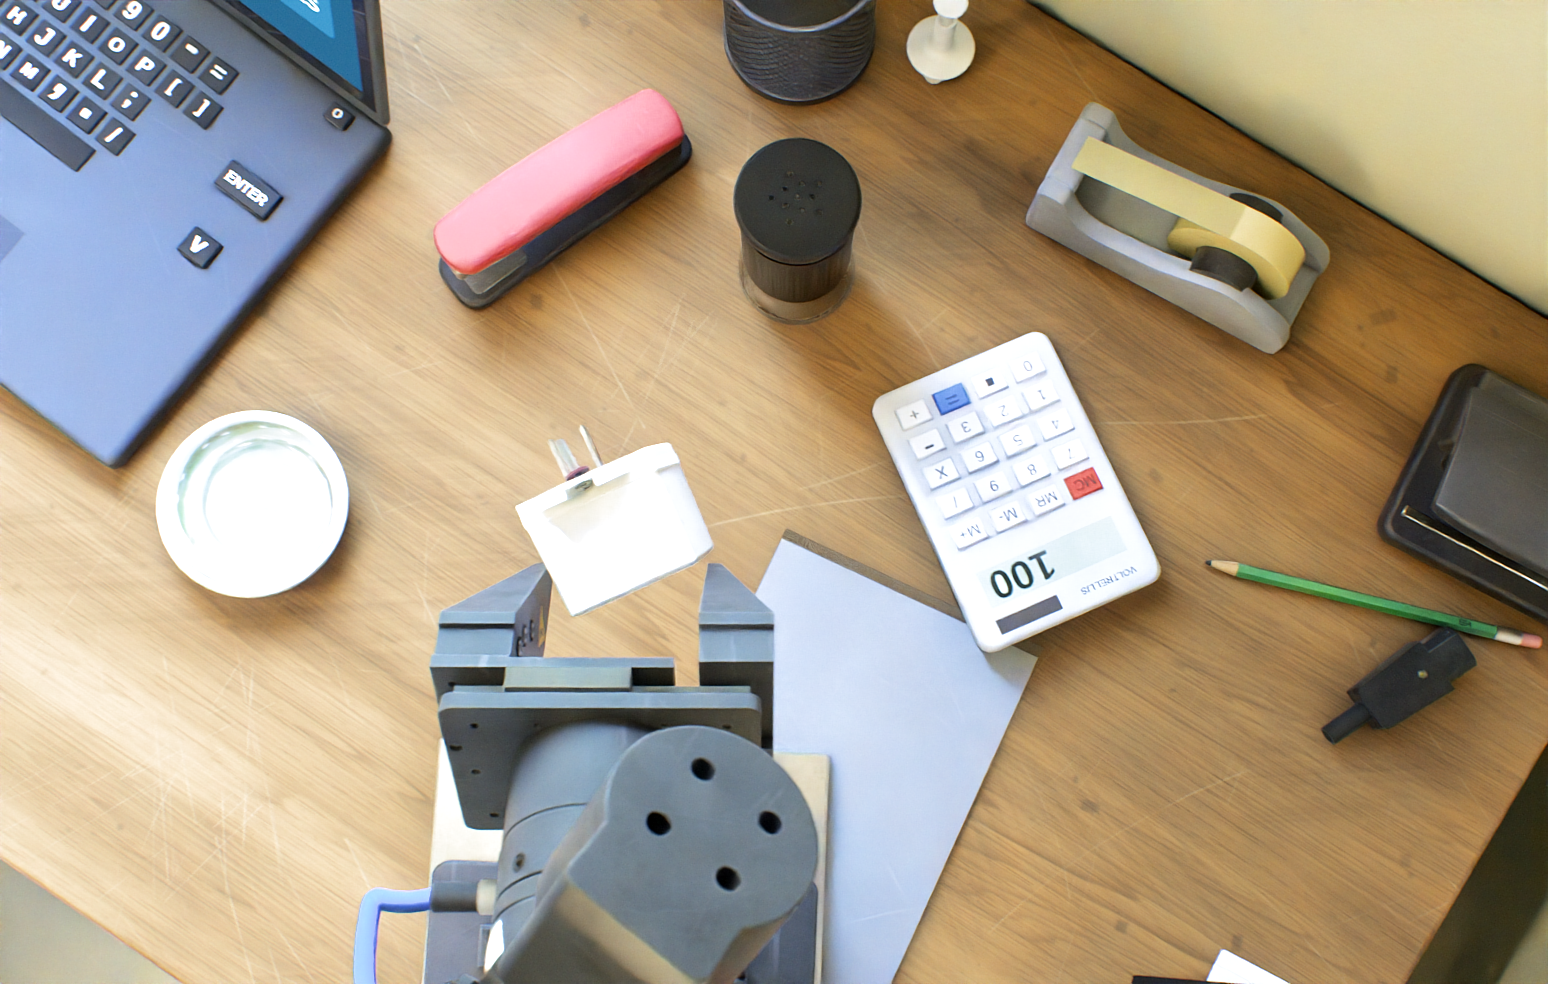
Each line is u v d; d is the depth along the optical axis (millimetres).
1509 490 809
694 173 899
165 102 884
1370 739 859
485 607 561
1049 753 857
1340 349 887
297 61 879
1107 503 856
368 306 889
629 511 614
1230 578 870
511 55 908
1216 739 859
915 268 893
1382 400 884
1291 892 848
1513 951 992
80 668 862
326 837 850
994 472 860
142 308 869
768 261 792
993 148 902
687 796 437
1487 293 892
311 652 863
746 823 439
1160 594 869
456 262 834
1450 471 810
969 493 858
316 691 861
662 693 531
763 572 870
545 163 841
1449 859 851
